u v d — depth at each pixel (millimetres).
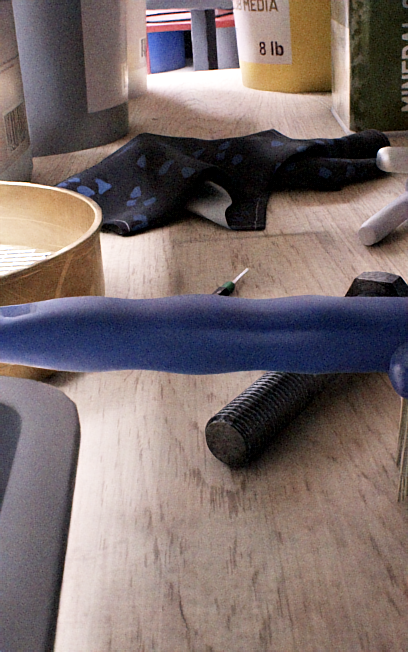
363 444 344
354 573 275
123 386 401
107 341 272
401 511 303
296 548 288
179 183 630
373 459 333
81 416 378
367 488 316
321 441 348
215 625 258
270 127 921
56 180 767
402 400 308
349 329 271
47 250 535
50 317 272
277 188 698
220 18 2021
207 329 271
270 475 328
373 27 808
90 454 349
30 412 180
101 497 322
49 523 145
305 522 300
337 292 490
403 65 819
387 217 563
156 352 273
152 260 558
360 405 372
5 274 382
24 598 129
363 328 272
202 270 536
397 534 291
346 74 851
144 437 359
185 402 384
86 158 840
